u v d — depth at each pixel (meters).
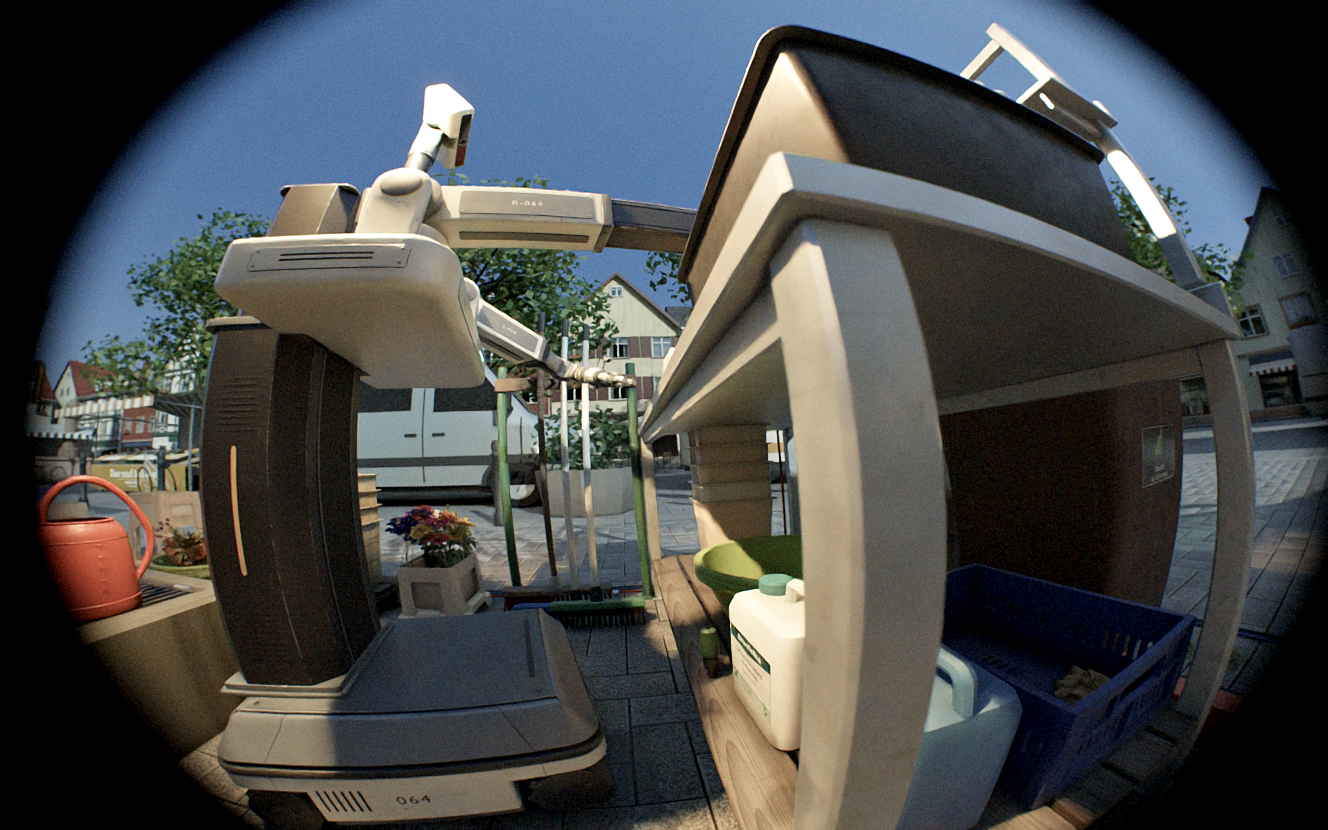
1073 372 0.430
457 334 0.492
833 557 0.117
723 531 1.134
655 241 0.589
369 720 0.300
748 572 0.953
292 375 0.397
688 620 0.810
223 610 0.289
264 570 0.330
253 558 0.327
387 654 0.473
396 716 0.320
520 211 0.464
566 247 0.561
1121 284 0.147
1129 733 0.186
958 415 0.849
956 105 0.189
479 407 4.359
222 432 0.331
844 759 0.096
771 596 0.487
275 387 0.374
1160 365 0.300
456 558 1.073
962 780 0.168
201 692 0.310
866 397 0.112
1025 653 0.438
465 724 0.344
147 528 0.375
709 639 0.551
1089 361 0.358
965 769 0.170
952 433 0.876
